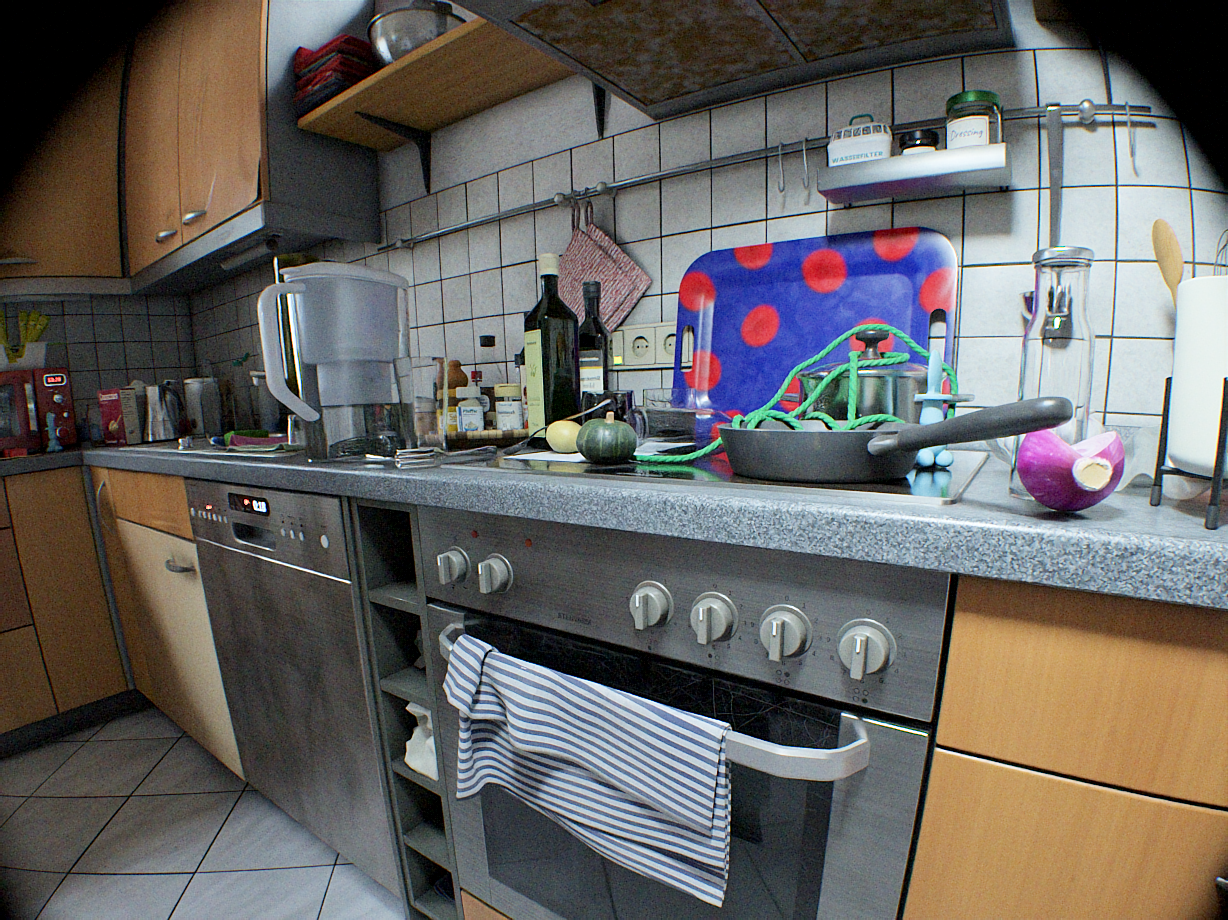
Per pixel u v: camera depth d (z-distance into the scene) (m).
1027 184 0.771
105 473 1.549
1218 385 0.344
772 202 0.980
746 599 0.526
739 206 1.013
